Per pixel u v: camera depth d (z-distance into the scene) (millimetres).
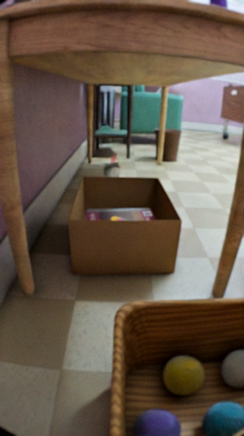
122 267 817
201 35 437
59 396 446
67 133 1543
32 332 595
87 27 429
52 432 365
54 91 1173
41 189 1089
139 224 752
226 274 693
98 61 615
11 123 524
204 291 764
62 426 382
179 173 1915
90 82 1603
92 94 1843
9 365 497
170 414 364
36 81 906
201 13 393
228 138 3997
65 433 368
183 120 4522
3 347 540
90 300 717
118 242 774
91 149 2032
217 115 4472
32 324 618
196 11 386
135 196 1161
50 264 859
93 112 2082
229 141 3686
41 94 986
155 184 1142
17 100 755
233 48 446
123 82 1556
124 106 2672
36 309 668
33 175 977
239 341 505
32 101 893
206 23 424
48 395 444
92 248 778
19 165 828
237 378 431
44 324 623
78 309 682
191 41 443
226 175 1946
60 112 1330
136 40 444
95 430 382
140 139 3277
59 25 424
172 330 480
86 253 785
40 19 414
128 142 2206
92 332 613
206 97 4327
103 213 1014
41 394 444
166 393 460
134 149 2660
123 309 435
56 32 430
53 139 1235
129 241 775
